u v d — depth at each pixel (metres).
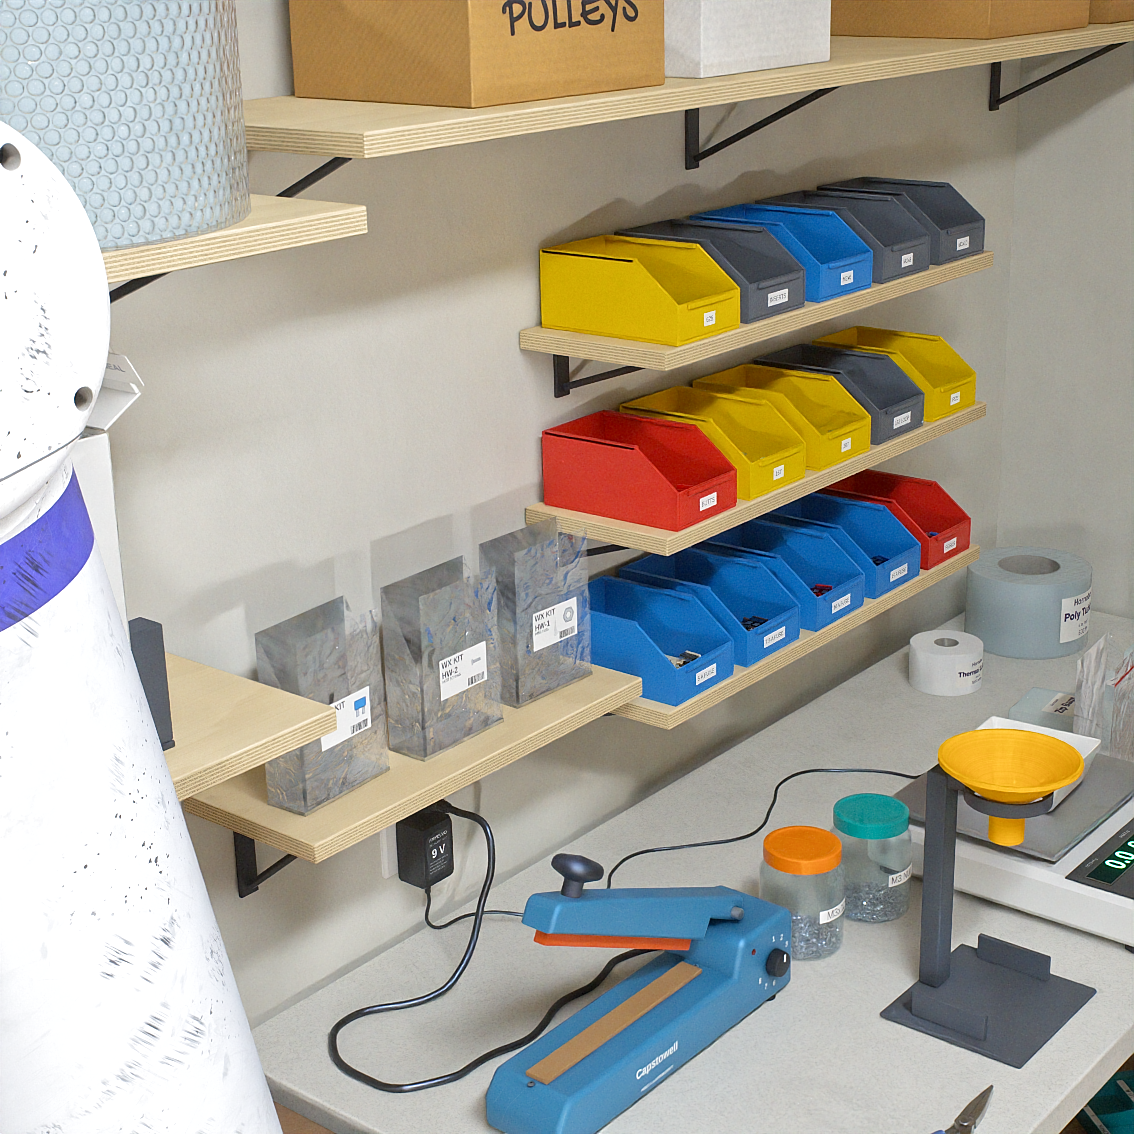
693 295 1.813
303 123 1.311
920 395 2.099
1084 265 2.513
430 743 1.628
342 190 1.600
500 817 1.929
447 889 1.884
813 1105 1.551
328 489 1.653
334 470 1.654
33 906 0.646
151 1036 0.692
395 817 1.556
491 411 1.802
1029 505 2.658
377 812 1.539
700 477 1.862
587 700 1.747
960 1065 1.599
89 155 1.040
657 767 2.136
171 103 1.070
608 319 1.762
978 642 2.369
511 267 1.785
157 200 1.088
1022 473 2.652
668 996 1.611
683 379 2.036
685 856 1.966
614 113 1.448
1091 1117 2.428
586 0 1.443
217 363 1.529
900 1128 1.519
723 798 2.092
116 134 1.059
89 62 1.027
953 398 2.157
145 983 0.685
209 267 1.505
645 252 1.836
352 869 1.769
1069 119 2.473
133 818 0.670
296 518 1.629
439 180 1.689
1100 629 2.550
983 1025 1.616
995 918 1.830
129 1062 0.688
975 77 2.409
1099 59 2.427
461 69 1.376
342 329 1.630
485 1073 1.606
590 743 2.027
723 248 1.919
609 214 1.885
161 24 1.055
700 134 1.978
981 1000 1.682
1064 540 2.638
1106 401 2.544
